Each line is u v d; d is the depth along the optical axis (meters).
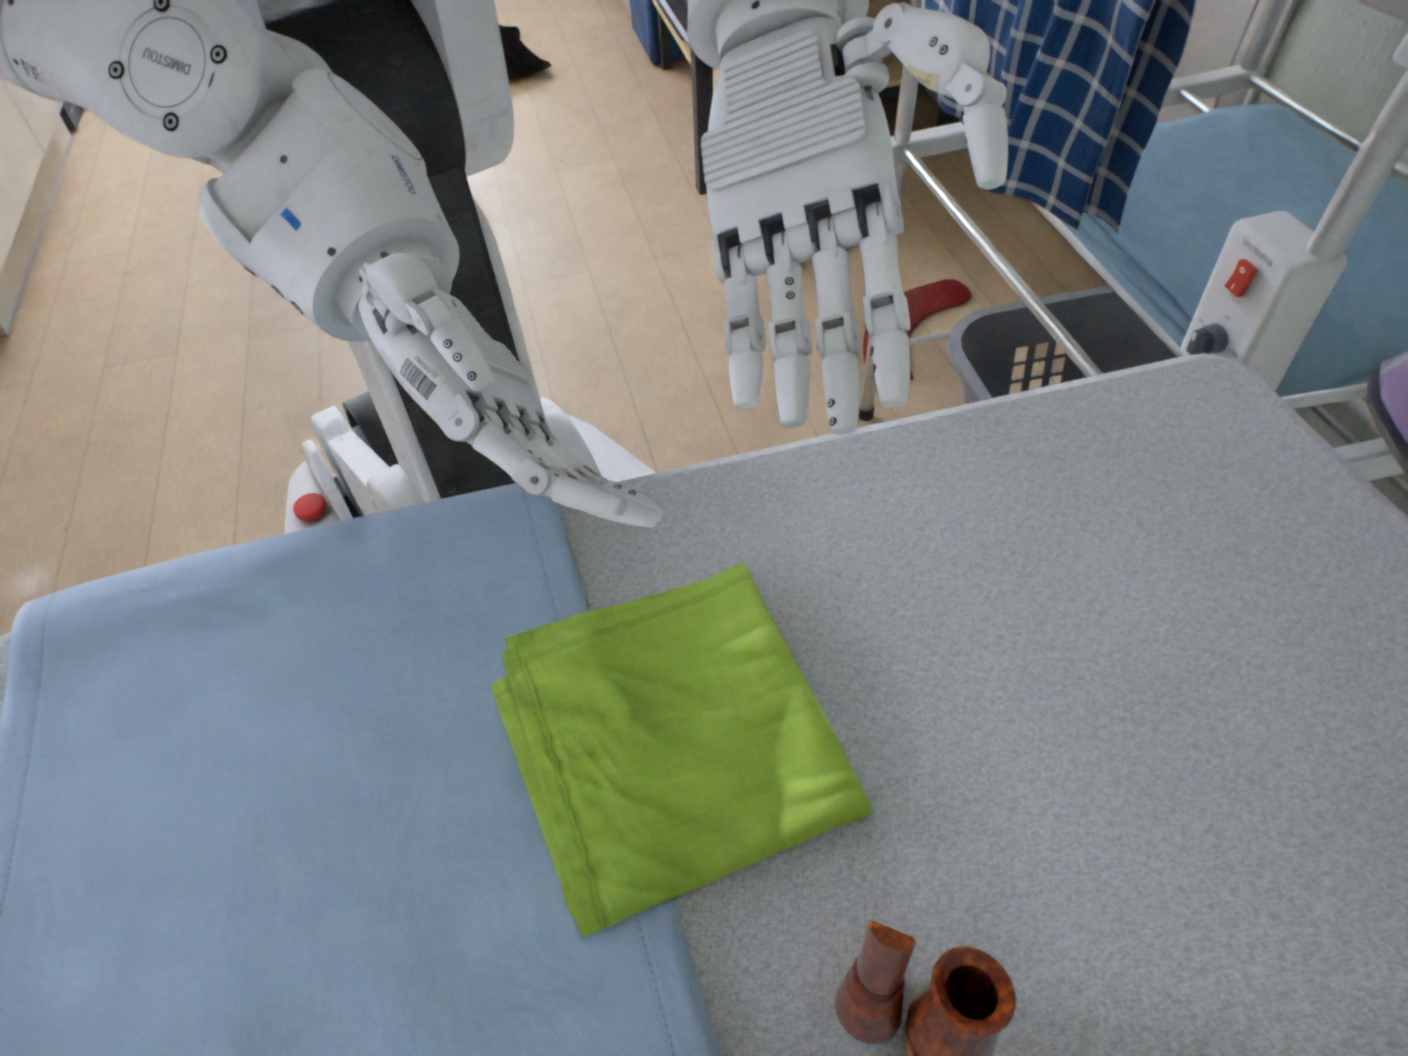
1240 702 0.458
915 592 0.514
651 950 0.407
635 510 0.406
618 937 0.412
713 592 0.519
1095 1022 0.378
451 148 0.723
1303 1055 0.370
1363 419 0.993
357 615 0.535
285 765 0.479
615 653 0.498
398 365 0.436
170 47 0.482
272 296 2.243
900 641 0.495
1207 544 0.518
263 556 0.563
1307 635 0.478
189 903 0.439
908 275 2.083
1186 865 0.413
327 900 0.434
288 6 0.662
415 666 0.509
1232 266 0.791
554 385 1.953
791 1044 0.382
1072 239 1.228
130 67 0.488
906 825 0.434
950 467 0.569
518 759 0.466
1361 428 1.498
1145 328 1.618
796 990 0.394
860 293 2.058
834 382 0.387
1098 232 1.203
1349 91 1.402
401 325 0.436
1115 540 0.525
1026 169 1.049
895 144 1.404
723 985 0.398
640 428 1.848
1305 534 0.517
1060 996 0.385
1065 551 0.523
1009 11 1.061
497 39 0.689
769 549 0.541
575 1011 0.395
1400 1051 0.371
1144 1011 0.379
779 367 0.402
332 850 0.448
